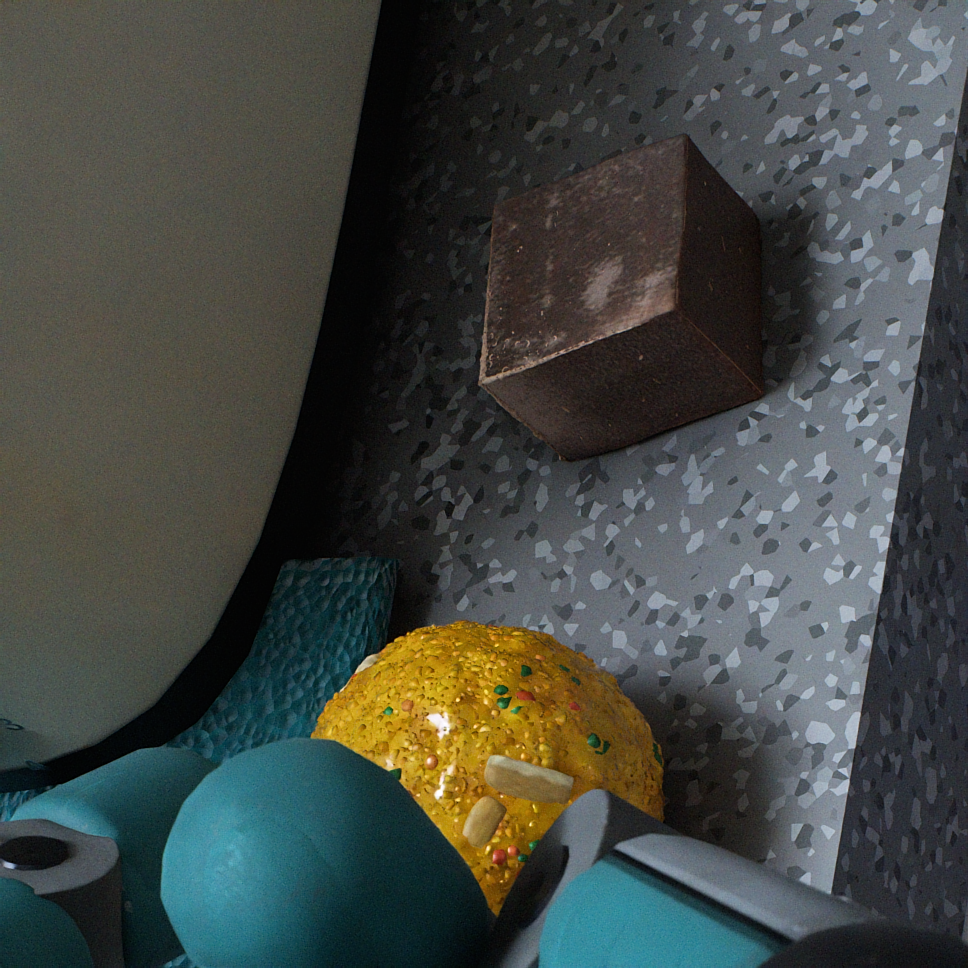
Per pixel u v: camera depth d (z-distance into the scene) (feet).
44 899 0.782
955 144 0.998
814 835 0.926
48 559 1.018
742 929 0.501
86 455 1.011
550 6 1.184
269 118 1.095
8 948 0.751
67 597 1.037
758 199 1.055
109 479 1.024
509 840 0.871
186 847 0.636
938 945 0.457
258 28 1.091
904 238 0.997
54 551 1.017
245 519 1.088
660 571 1.019
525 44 1.186
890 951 0.452
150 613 1.068
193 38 1.053
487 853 0.871
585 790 0.877
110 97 1.007
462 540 1.098
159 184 1.031
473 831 0.869
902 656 0.963
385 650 0.933
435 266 1.173
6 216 0.958
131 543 1.044
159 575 1.062
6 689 1.070
